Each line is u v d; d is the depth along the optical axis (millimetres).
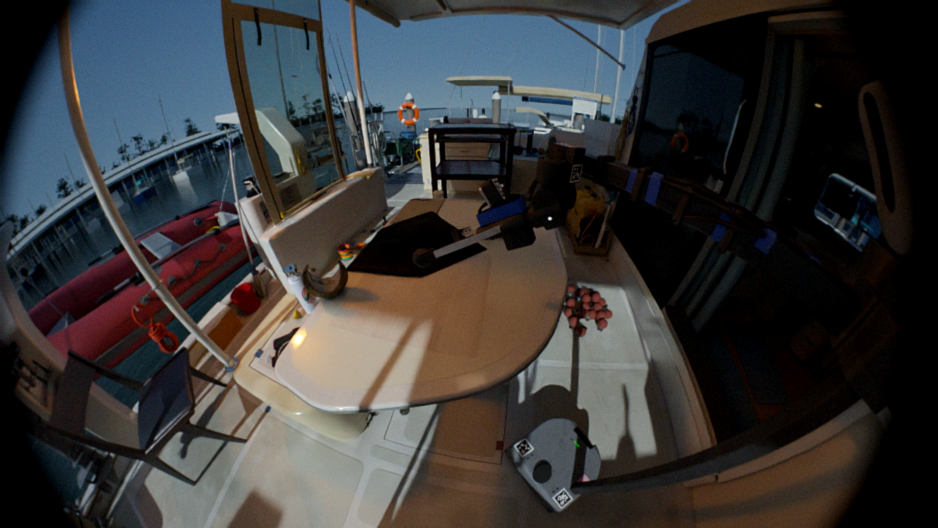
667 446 682
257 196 1403
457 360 496
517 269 750
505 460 800
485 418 969
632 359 1130
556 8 1232
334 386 433
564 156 318
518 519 584
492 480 731
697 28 505
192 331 509
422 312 612
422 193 3348
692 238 900
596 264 1897
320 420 645
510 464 784
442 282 708
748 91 381
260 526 426
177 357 659
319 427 666
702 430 556
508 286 687
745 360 868
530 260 788
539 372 1150
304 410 594
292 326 876
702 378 746
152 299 818
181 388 539
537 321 576
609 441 790
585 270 1835
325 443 829
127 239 278
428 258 439
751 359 856
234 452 668
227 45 416
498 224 399
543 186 348
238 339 1257
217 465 577
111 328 490
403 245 868
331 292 629
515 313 602
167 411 438
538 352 509
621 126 1726
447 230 962
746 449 113
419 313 610
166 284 940
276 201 898
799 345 648
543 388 1072
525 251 833
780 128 361
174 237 1501
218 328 1134
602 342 1260
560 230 2392
